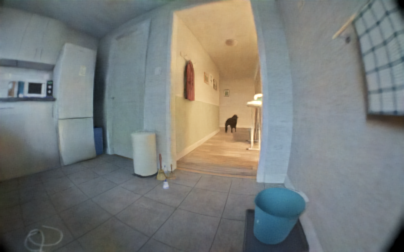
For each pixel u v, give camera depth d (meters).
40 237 0.211
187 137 2.299
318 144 0.583
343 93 0.355
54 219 0.414
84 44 1.788
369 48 0.123
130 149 1.866
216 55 3.503
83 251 0.315
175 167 1.619
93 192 0.889
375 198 0.105
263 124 1.167
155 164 1.409
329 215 0.318
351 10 0.157
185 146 2.227
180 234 0.610
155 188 1.130
